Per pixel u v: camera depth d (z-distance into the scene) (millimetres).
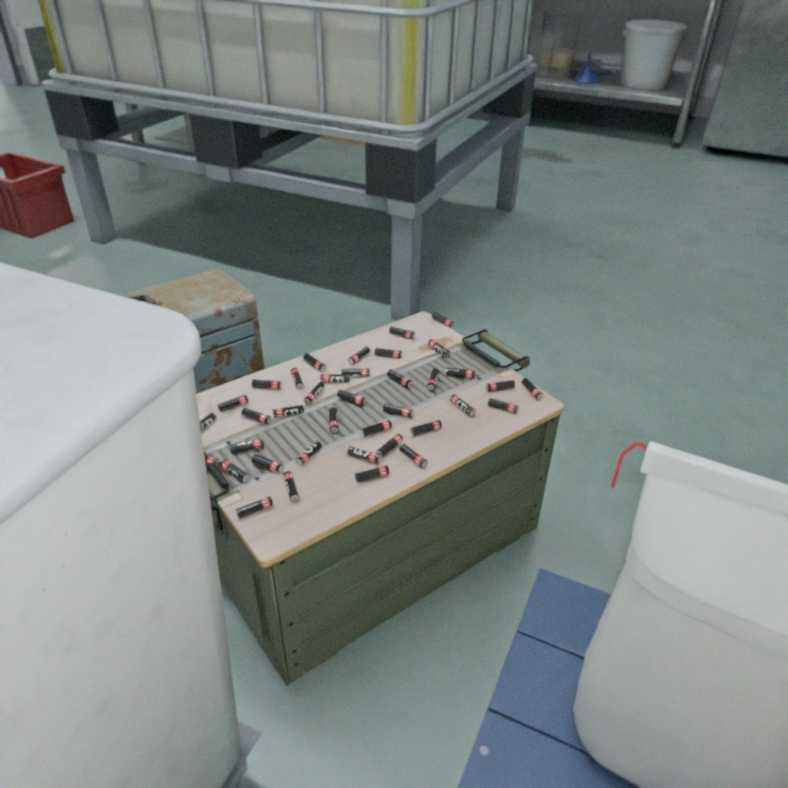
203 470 566
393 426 1041
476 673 1040
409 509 970
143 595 528
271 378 1136
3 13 3754
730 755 658
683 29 3064
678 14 3468
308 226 2394
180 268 2115
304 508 900
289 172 1820
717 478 584
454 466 980
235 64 1688
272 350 1752
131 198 2575
